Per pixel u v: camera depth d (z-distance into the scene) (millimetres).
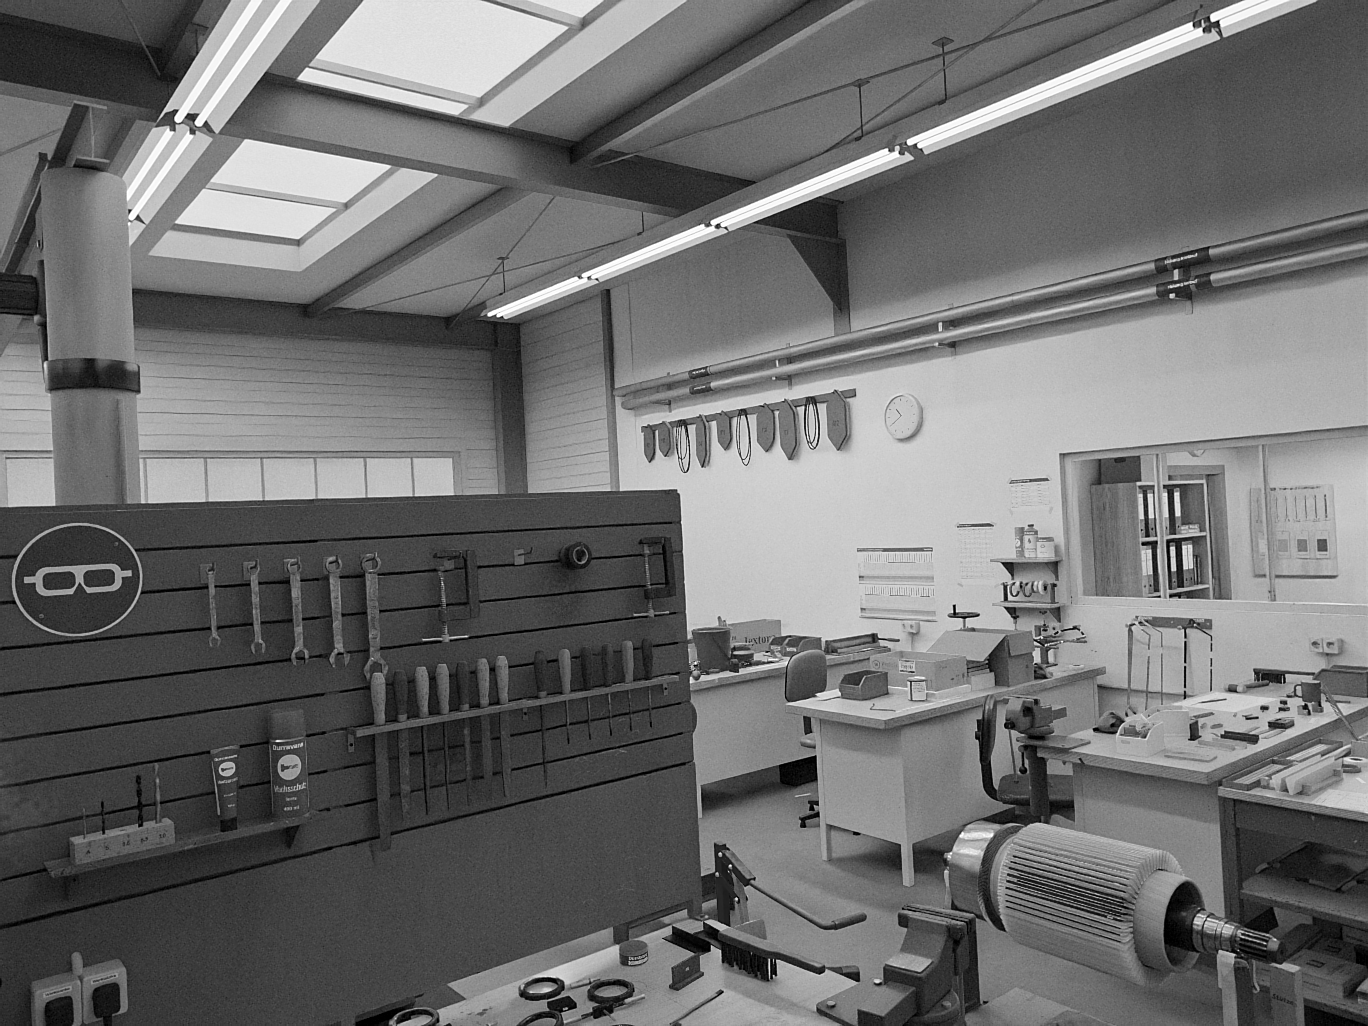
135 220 5888
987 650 5500
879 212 7426
